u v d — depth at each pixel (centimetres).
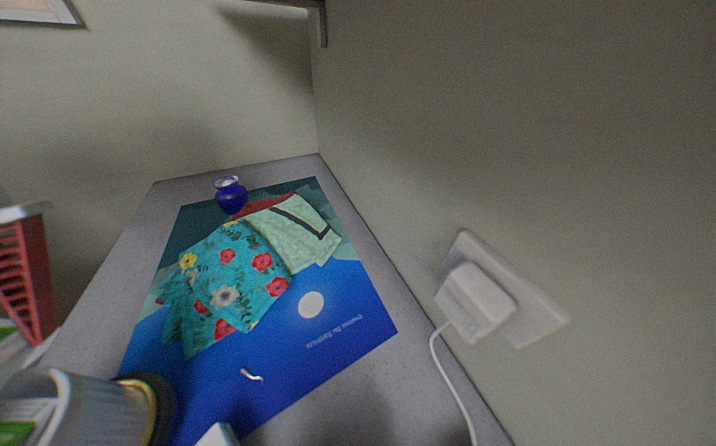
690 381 9.7
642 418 11.5
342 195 52.8
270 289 29.8
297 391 22.6
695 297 9.0
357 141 39.6
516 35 12.8
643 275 10.3
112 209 54.2
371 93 30.6
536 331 14.6
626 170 10.0
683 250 9.1
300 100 61.2
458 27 16.1
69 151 44.4
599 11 9.7
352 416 21.3
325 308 29.9
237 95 53.0
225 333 26.5
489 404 22.6
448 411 21.8
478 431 20.8
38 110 39.3
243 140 59.9
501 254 17.1
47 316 14.5
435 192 22.8
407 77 22.7
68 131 42.7
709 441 9.6
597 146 10.7
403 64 22.8
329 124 54.0
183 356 24.7
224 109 53.4
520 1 12.3
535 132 13.1
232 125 56.4
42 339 13.9
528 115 13.2
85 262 58.3
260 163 65.0
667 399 10.5
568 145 11.7
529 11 12.0
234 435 19.7
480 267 17.9
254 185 54.8
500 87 14.3
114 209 54.4
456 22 16.2
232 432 19.8
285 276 31.0
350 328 27.9
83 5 35.3
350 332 27.5
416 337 27.4
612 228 10.9
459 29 16.1
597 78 10.2
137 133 48.0
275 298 29.6
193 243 38.4
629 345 11.3
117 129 46.0
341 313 29.4
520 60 12.9
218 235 32.1
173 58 43.9
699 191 8.4
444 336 27.6
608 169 10.5
